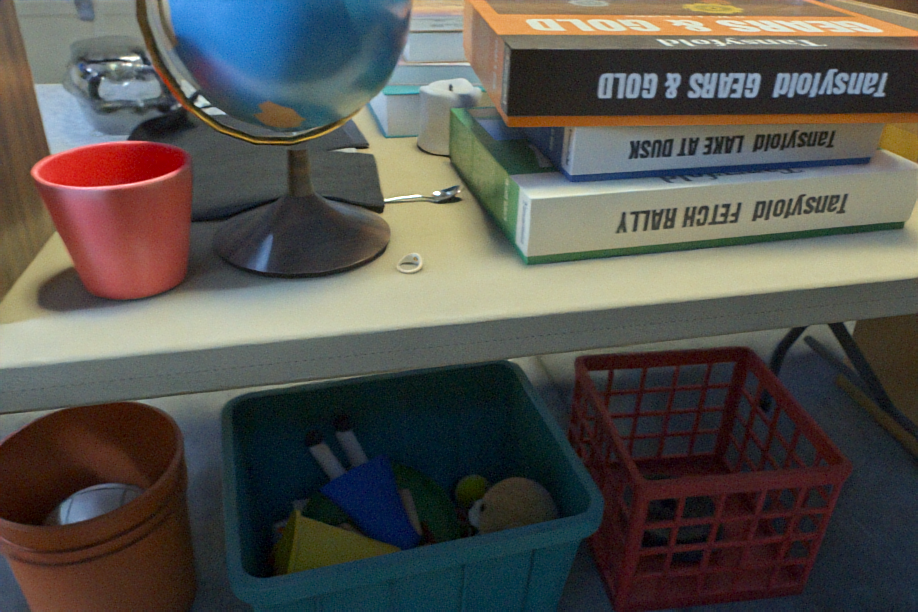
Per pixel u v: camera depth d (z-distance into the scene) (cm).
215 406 166.2
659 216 66.0
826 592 127.6
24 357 51.4
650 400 172.4
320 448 122.1
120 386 53.5
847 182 69.3
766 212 68.7
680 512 112.4
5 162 58.9
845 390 176.8
